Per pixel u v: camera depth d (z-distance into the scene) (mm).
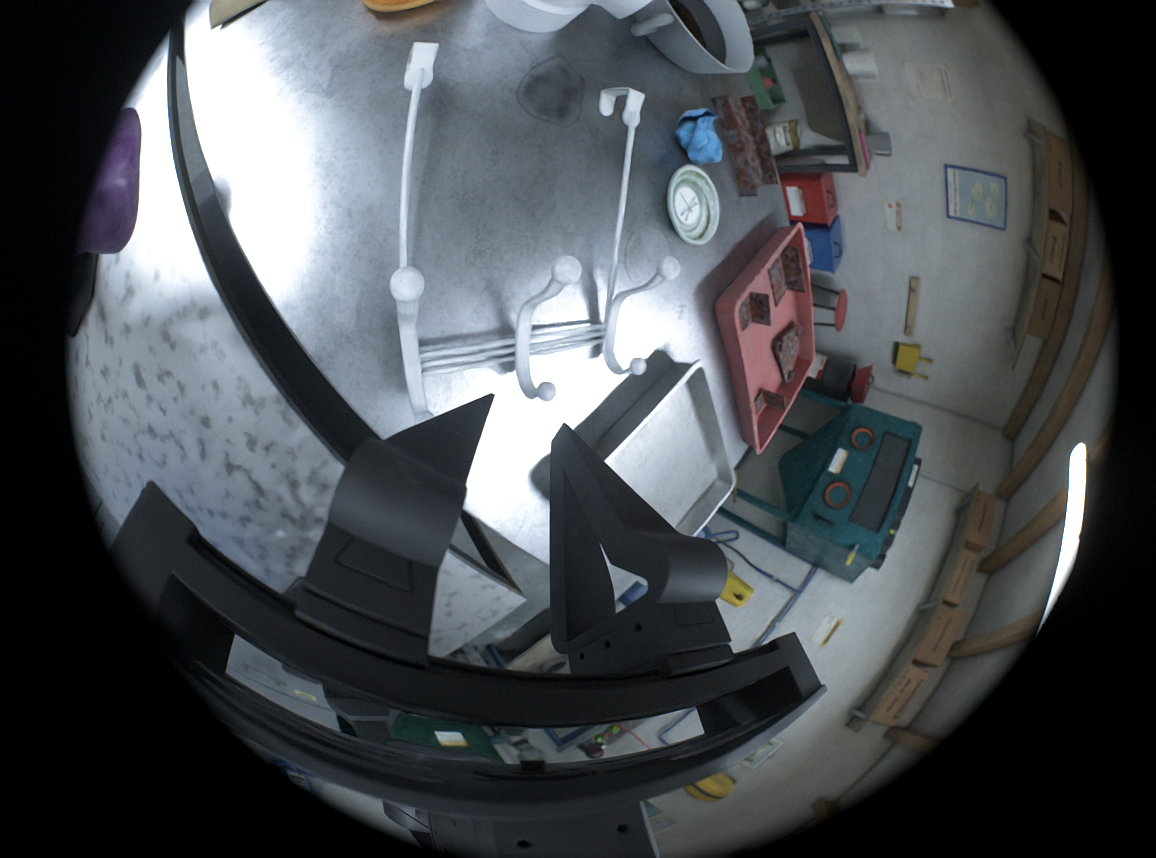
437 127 210
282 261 165
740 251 478
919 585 956
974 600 533
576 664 60
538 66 240
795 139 1402
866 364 2230
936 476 1390
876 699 500
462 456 69
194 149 334
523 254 284
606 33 264
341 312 204
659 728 1053
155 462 106
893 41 645
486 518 316
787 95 1436
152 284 102
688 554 61
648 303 383
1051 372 546
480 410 96
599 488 88
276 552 224
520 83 236
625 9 179
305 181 161
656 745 940
